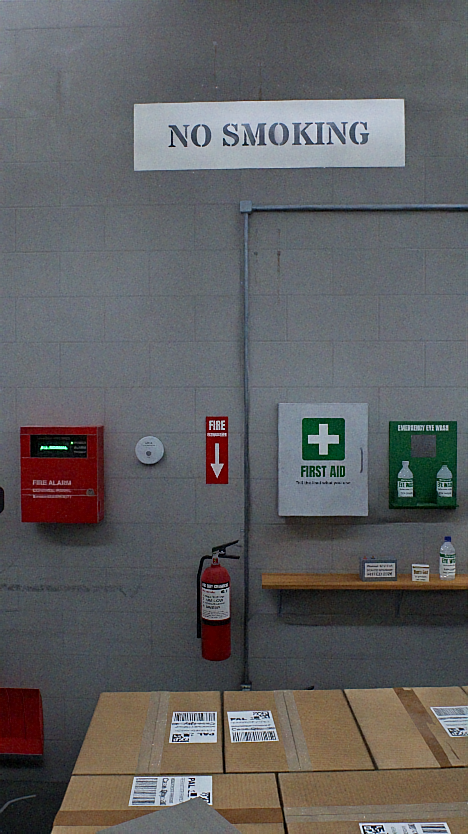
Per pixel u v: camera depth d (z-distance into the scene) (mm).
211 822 1248
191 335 3260
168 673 3302
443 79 3188
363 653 3266
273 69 3216
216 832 1219
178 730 1604
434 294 3214
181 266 3254
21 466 3174
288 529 3265
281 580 3140
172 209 3249
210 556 3164
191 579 3287
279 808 1296
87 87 3250
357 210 3217
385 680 3265
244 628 3270
